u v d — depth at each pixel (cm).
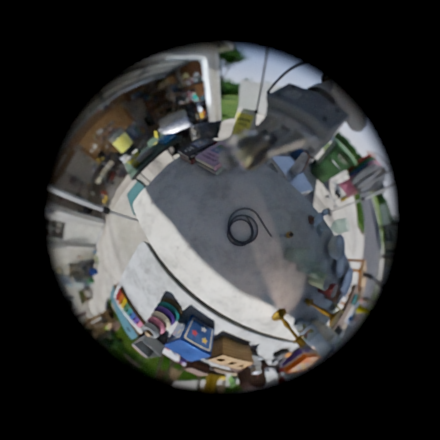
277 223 33.1
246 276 28.2
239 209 34.8
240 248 31.2
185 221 34.7
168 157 153.8
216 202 36.4
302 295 22.4
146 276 28.0
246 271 28.7
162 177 42.5
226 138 163.9
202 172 41.3
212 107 141.6
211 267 29.7
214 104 135.2
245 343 16.1
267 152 8.6
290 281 25.7
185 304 24.9
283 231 32.0
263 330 18.6
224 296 26.1
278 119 6.3
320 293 20.3
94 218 86.3
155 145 62.1
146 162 54.5
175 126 85.1
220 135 169.9
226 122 203.7
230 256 30.6
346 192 71.2
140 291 25.2
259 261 29.5
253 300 24.9
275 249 30.3
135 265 29.2
